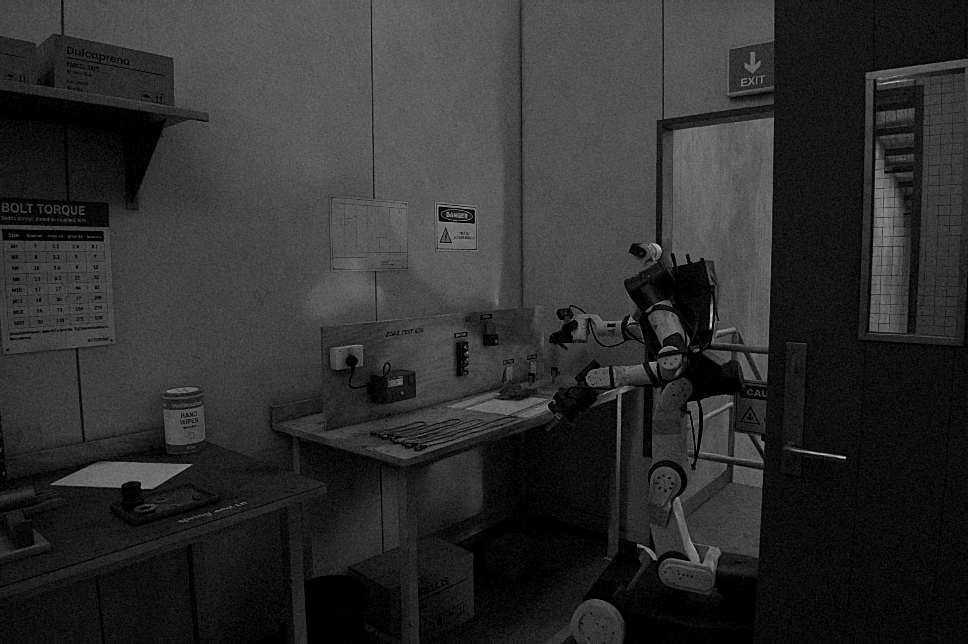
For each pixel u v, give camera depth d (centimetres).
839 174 131.7
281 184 230.1
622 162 304.0
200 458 187.7
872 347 130.3
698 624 219.2
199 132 205.2
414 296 285.2
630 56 296.8
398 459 189.2
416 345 250.4
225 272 215.3
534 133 334.3
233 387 219.8
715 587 231.7
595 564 302.3
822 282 135.5
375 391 232.4
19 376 169.2
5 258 164.9
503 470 343.4
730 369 222.4
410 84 276.2
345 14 247.2
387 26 264.2
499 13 320.5
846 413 134.4
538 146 333.4
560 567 299.9
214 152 209.6
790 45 135.5
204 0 203.2
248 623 228.1
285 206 231.9
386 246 270.4
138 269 192.8
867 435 132.0
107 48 162.8
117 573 191.6
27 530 121.7
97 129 181.1
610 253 311.9
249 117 218.6
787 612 144.9
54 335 175.3
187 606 209.7
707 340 218.7
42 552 122.8
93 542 128.8
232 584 222.5
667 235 299.1
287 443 237.9
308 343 243.0
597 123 310.7
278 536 236.6
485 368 284.4
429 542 264.2
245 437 224.2
